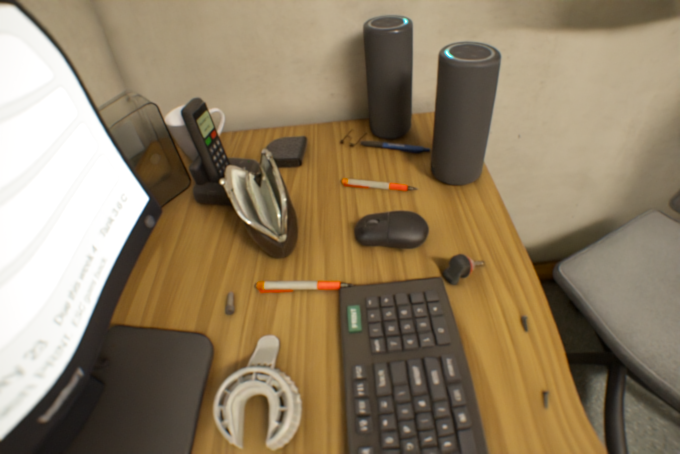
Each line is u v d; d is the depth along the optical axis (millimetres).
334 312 482
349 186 659
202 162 639
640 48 719
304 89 802
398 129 732
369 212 609
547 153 927
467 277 499
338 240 571
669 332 652
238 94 808
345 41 732
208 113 611
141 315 506
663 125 856
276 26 709
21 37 289
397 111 704
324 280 520
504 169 963
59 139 315
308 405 400
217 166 650
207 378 421
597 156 931
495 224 562
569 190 1017
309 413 393
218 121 854
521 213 1078
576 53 735
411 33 624
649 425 926
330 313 481
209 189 650
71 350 305
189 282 542
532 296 466
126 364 430
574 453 327
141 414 382
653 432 918
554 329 428
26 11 299
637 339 647
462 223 570
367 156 723
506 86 800
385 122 721
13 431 275
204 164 639
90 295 342
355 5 684
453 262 484
